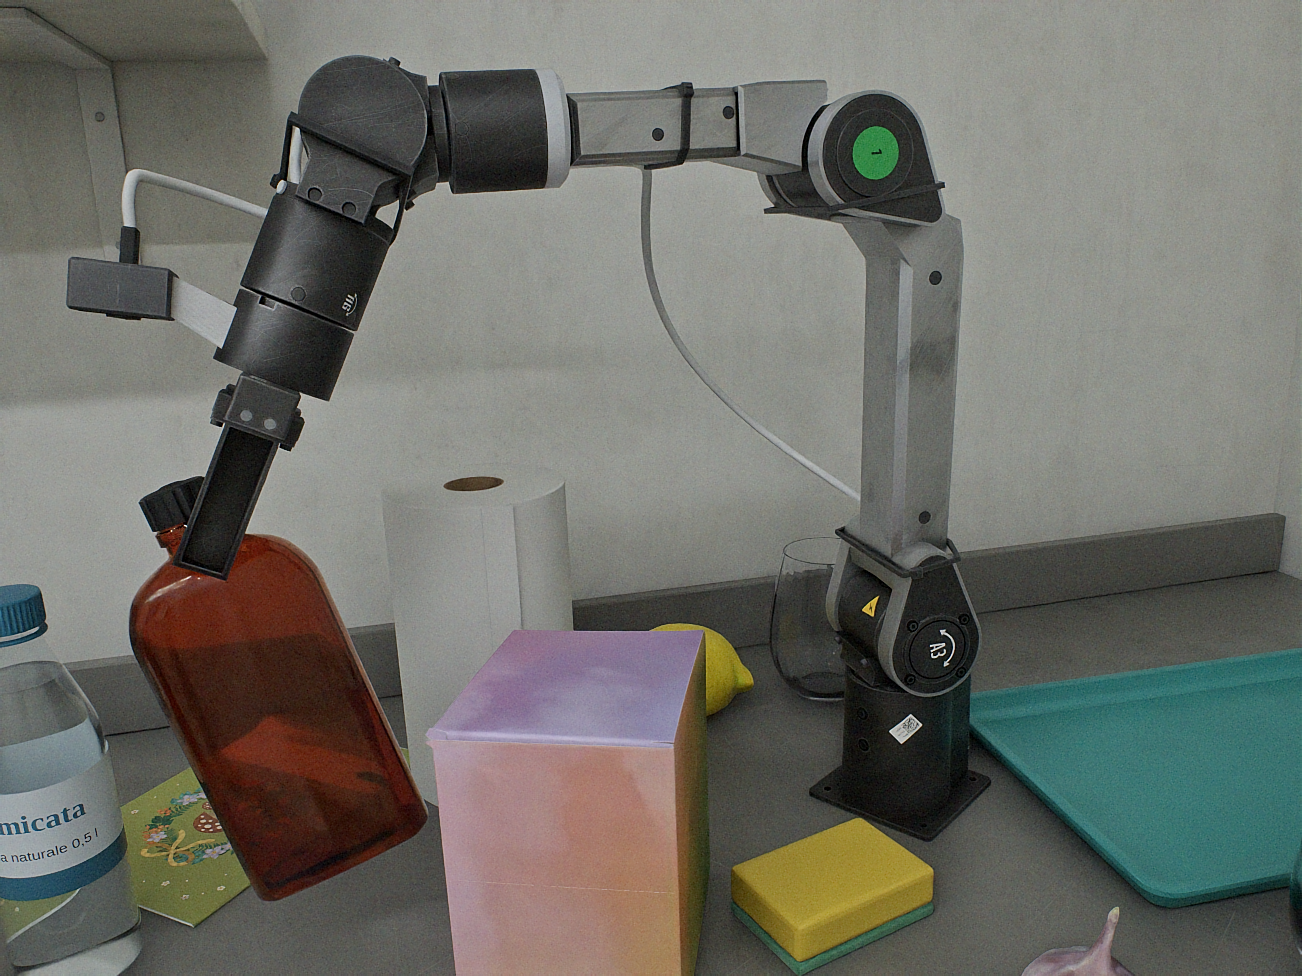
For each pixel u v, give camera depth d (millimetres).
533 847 476
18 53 690
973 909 577
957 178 929
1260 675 833
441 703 671
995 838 641
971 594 987
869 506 644
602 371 888
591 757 460
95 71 732
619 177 852
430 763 690
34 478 793
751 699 837
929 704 642
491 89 497
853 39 874
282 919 588
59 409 785
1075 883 596
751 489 951
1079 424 1026
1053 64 926
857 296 932
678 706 483
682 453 925
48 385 779
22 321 764
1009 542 1039
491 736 465
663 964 484
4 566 802
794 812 677
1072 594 1018
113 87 738
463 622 652
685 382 910
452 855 484
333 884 618
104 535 816
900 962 538
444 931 574
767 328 917
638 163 540
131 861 642
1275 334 1062
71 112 740
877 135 530
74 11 569
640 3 823
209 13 590
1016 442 1012
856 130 527
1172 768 707
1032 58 919
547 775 465
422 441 863
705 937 563
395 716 828
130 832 674
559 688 508
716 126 532
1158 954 536
